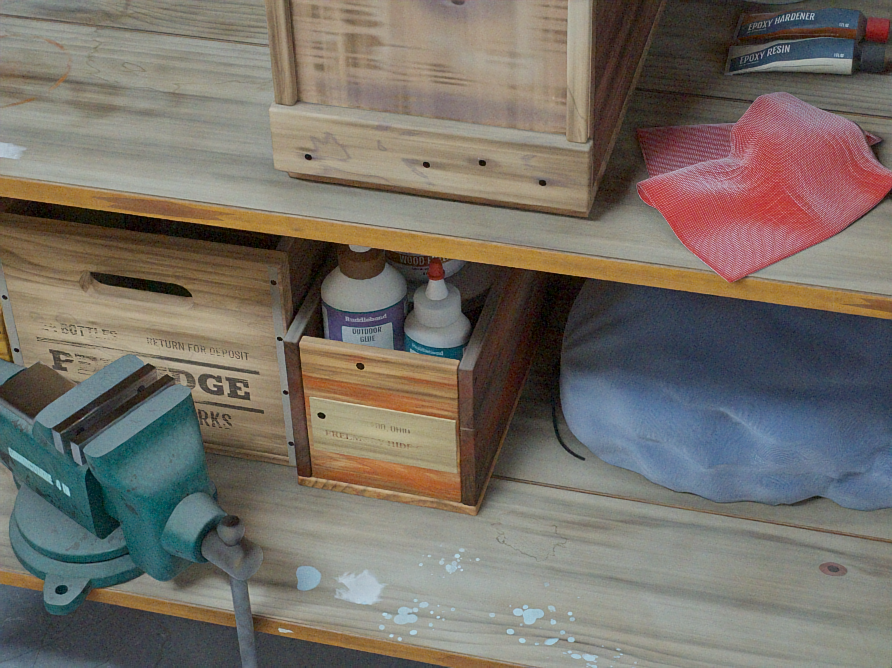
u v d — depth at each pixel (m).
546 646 1.528
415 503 1.652
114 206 1.318
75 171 1.329
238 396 1.657
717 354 1.579
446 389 1.559
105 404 1.509
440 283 1.560
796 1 1.478
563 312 1.855
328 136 1.264
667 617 1.548
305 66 1.253
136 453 1.483
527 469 1.686
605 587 1.575
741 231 1.252
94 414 1.503
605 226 1.263
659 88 1.391
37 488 1.605
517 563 1.599
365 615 1.559
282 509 1.656
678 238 1.245
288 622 1.557
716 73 1.405
